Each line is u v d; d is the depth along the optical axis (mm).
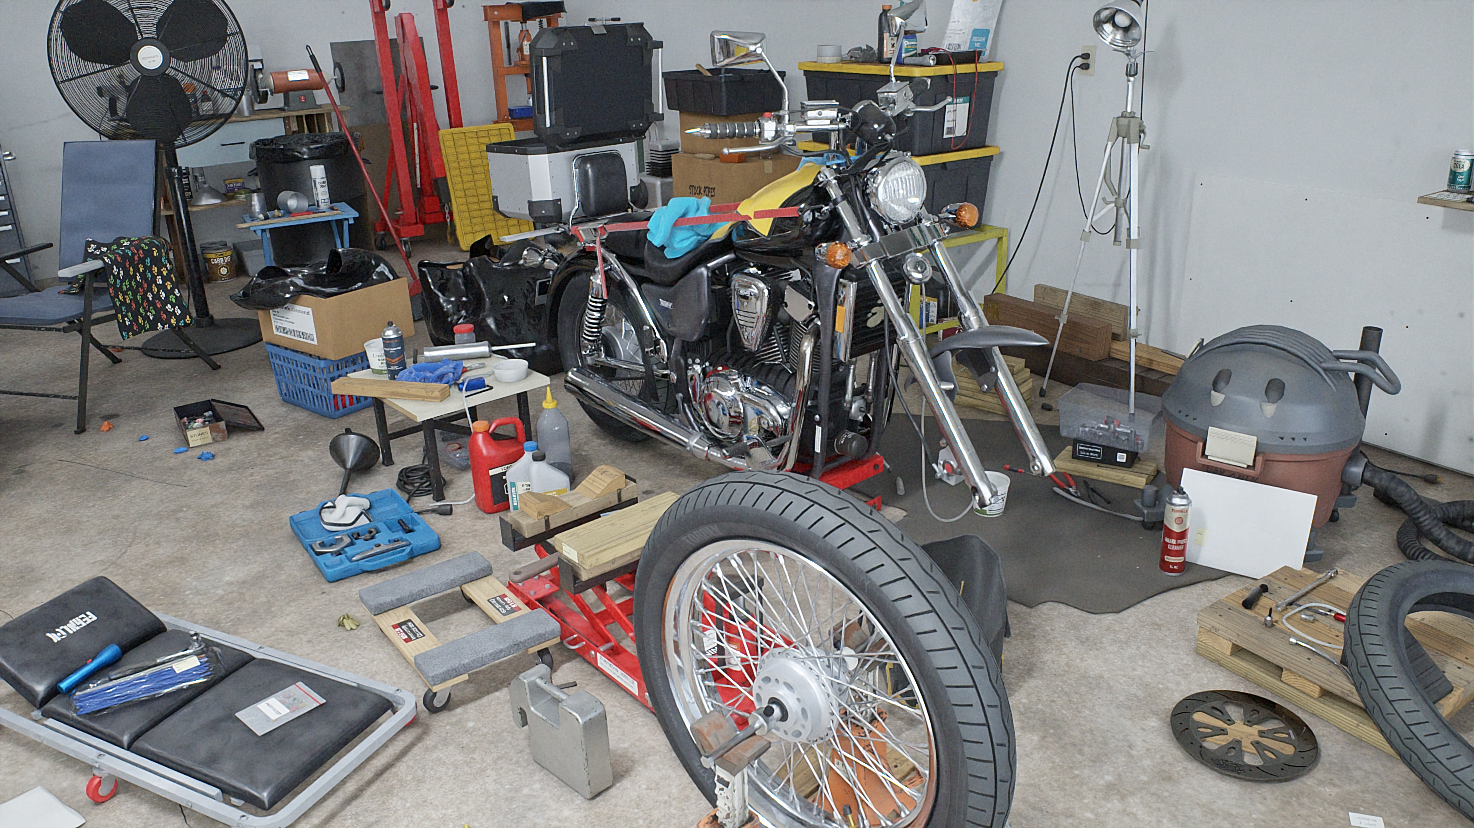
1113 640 2564
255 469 3680
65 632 2370
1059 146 4368
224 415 4027
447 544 3128
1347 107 3386
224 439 3941
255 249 6688
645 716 2350
